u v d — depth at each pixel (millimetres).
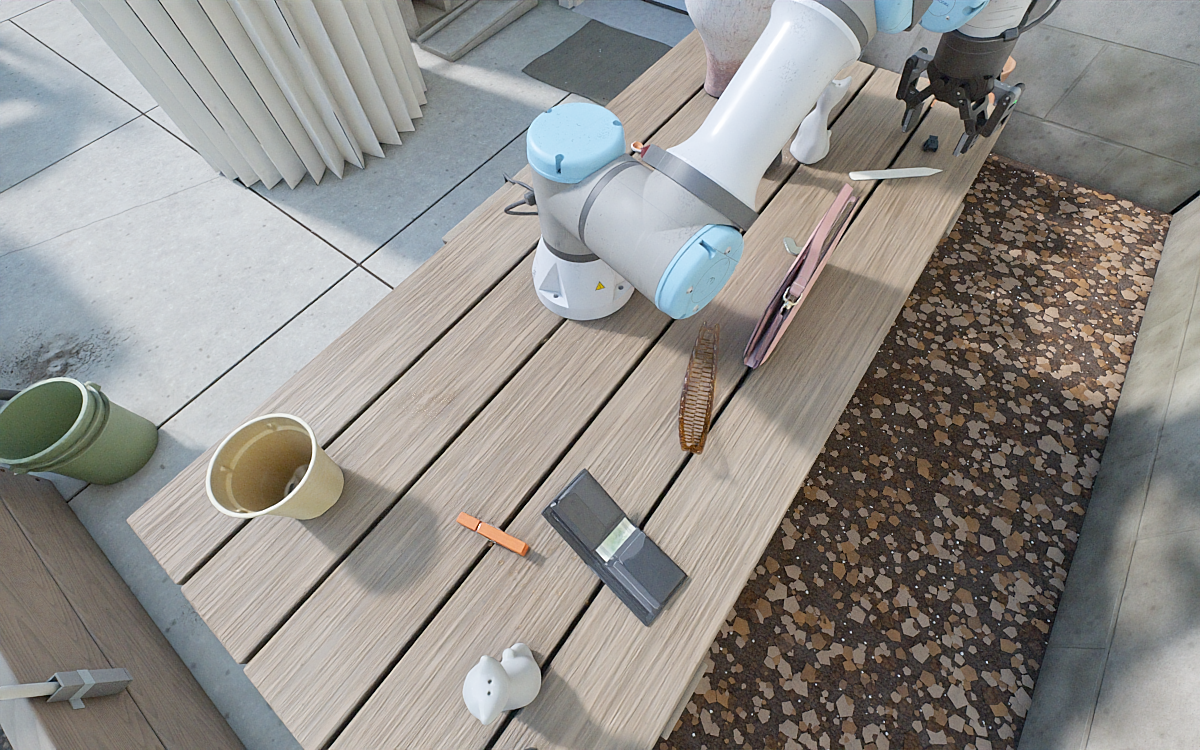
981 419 1070
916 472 1020
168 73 1248
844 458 1041
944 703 829
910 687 841
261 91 1283
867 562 935
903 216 638
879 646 873
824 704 835
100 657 776
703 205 373
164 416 1164
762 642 884
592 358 555
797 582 926
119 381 1218
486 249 643
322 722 399
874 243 618
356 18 1343
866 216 641
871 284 588
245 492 444
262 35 1194
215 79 1227
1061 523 955
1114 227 1310
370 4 1374
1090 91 1259
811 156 679
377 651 422
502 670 328
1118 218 1329
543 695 401
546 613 431
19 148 1705
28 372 1243
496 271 624
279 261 1390
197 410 1168
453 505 481
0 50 2042
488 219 670
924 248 611
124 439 1048
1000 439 1046
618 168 417
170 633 935
